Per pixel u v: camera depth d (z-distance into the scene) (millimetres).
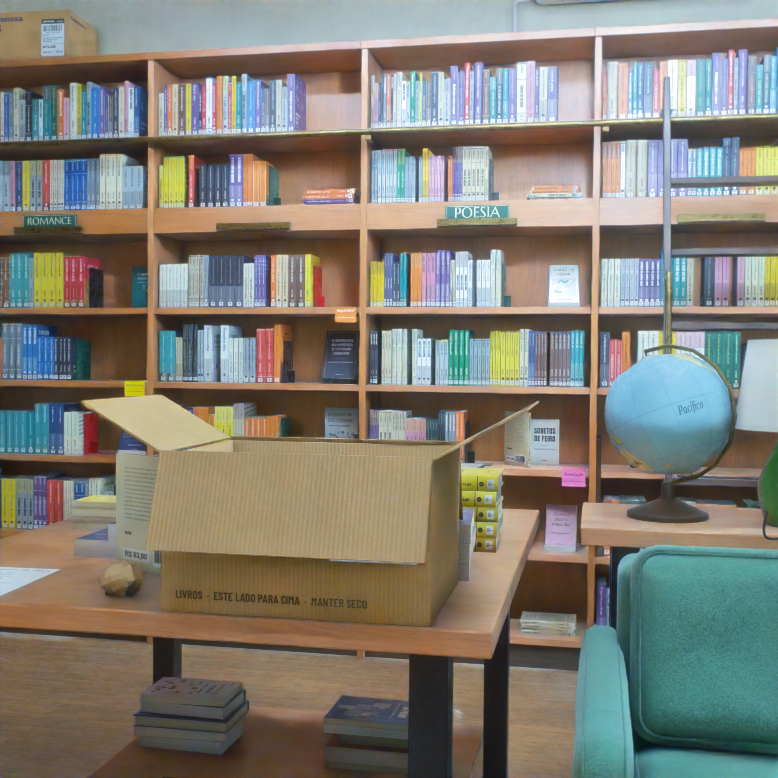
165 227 4142
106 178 4225
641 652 1999
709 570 1977
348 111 4275
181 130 4155
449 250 3951
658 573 1996
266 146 4217
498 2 4153
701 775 1833
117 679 3740
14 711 3394
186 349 4175
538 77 3868
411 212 3941
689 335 3780
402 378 4001
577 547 4032
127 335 4496
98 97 4223
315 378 4332
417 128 3856
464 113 3931
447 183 4046
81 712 3390
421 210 3933
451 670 1577
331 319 4311
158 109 4184
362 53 3964
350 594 1520
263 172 4092
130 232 4173
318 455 1522
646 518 2384
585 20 4086
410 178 3970
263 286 4100
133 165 4311
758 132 3883
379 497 1485
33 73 4343
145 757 2441
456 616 1565
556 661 3904
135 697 3544
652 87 3786
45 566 1911
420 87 3958
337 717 2387
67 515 4295
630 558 2156
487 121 3910
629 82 3802
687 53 3983
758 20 3663
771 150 3706
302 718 2715
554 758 3032
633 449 2371
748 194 3730
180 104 4153
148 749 2491
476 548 2089
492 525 2078
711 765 1878
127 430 1589
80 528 2322
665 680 1959
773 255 3455
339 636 1520
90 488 4271
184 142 4152
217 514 1522
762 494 2322
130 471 1889
